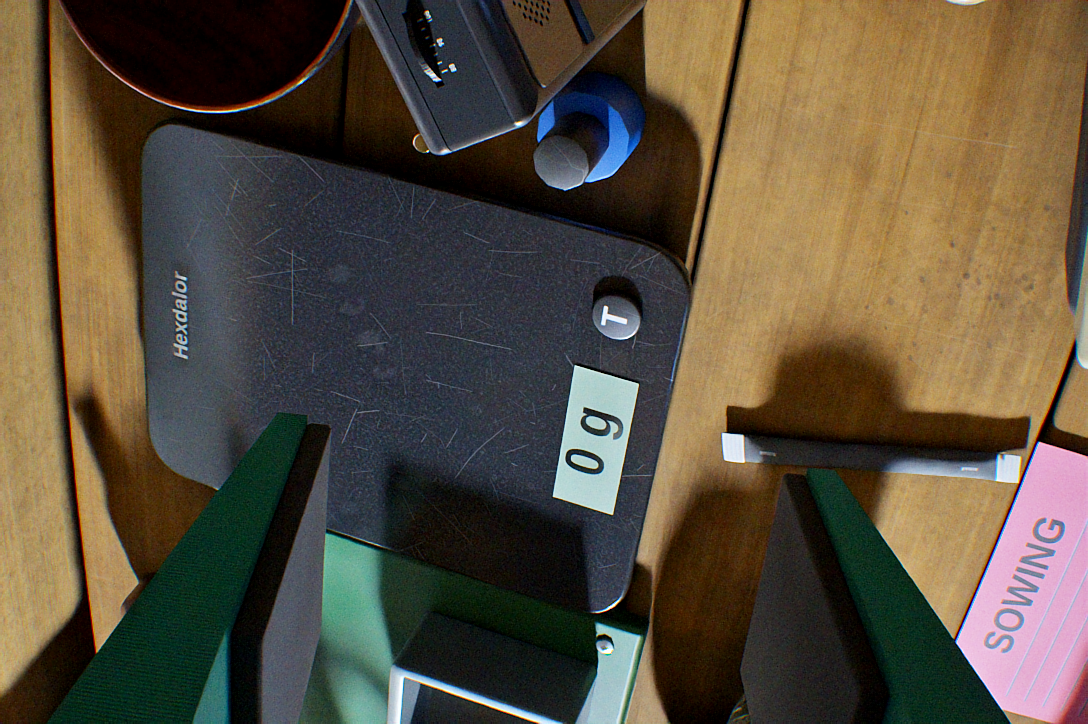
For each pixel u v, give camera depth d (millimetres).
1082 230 377
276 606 86
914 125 423
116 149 531
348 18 389
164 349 551
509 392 504
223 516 91
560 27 357
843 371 476
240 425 557
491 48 330
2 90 563
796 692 97
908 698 79
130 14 435
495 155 478
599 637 559
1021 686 514
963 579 502
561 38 355
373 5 334
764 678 108
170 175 506
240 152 491
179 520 626
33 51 576
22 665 713
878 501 497
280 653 89
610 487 510
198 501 615
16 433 654
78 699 69
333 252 499
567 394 497
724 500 519
